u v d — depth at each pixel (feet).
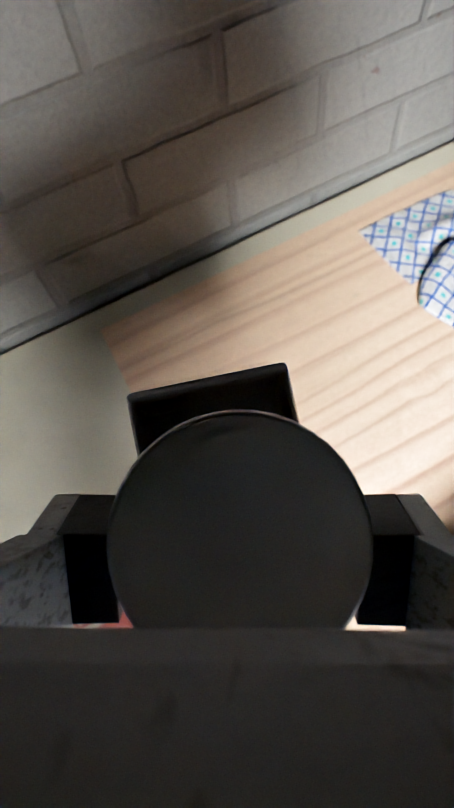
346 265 1.918
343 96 1.749
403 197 2.039
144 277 1.995
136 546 0.252
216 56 1.429
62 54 1.244
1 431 1.754
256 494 0.254
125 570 0.251
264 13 1.396
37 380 1.831
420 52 1.755
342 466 0.255
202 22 1.339
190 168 1.688
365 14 1.542
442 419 1.614
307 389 1.706
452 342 1.731
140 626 0.250
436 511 1.491
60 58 1.249
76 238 1.696
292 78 1.599
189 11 1.302
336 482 0.254
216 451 0.255
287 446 0.255
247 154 1.753
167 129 1.536
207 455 0.255
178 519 0.253
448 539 0.271
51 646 0.166
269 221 2.078
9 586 0.255
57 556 0.281
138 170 1.602
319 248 1.967
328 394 1.691
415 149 2.150
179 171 1.677
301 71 1.594
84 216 1.643
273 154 1.808
